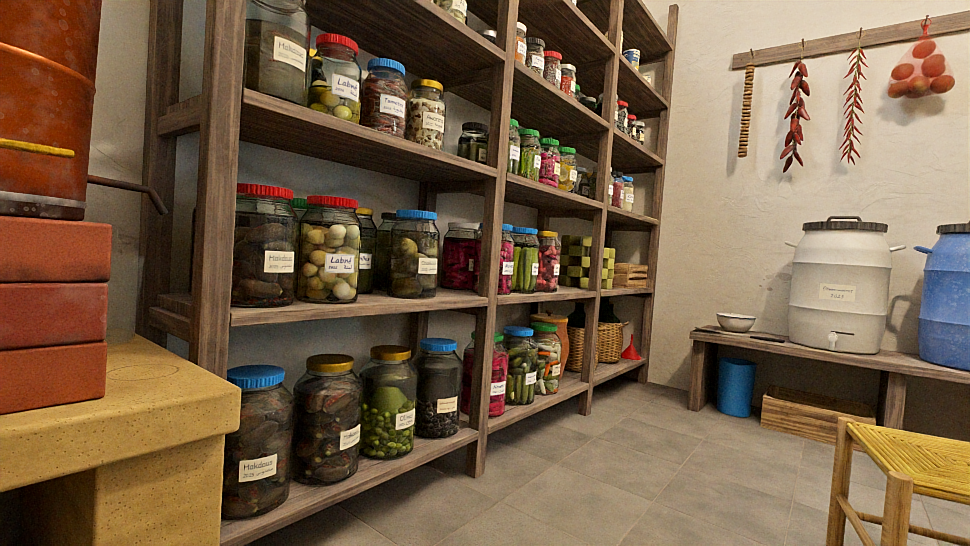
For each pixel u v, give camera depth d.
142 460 0.531
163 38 0.854
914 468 0.771
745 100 2.147
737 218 2.245
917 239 1.847
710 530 1.121
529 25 1.640
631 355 2.384
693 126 2.378
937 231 1.672
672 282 2.429
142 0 0.873
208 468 0.589
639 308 2.534
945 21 1.792
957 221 1.779
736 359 2.124
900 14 1.891
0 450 0.417
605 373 2.046
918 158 1.850
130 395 0.529
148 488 0.538
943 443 0.902
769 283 2.158
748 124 2.147
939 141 1.813
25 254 0.453
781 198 2.135
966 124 1.768
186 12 0.932
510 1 1.249
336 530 1.017
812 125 2.067
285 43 0.769
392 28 1.109
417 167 1.192
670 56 2.390
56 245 0.471
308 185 1.174
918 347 1.840
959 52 1.783
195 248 0.711
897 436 0.923
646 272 2.421
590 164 2.461
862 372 1.945
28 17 0.447
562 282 2.058
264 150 1.078
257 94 0.735
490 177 1.268
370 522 1.055
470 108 1.650
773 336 2.054
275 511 0.839
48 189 0.479
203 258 0.694
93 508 0.502
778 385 2.129
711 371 2.183
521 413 1.459
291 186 1.138
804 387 2.068
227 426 0.575
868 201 1.943
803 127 2.088
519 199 1.724
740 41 2.251
